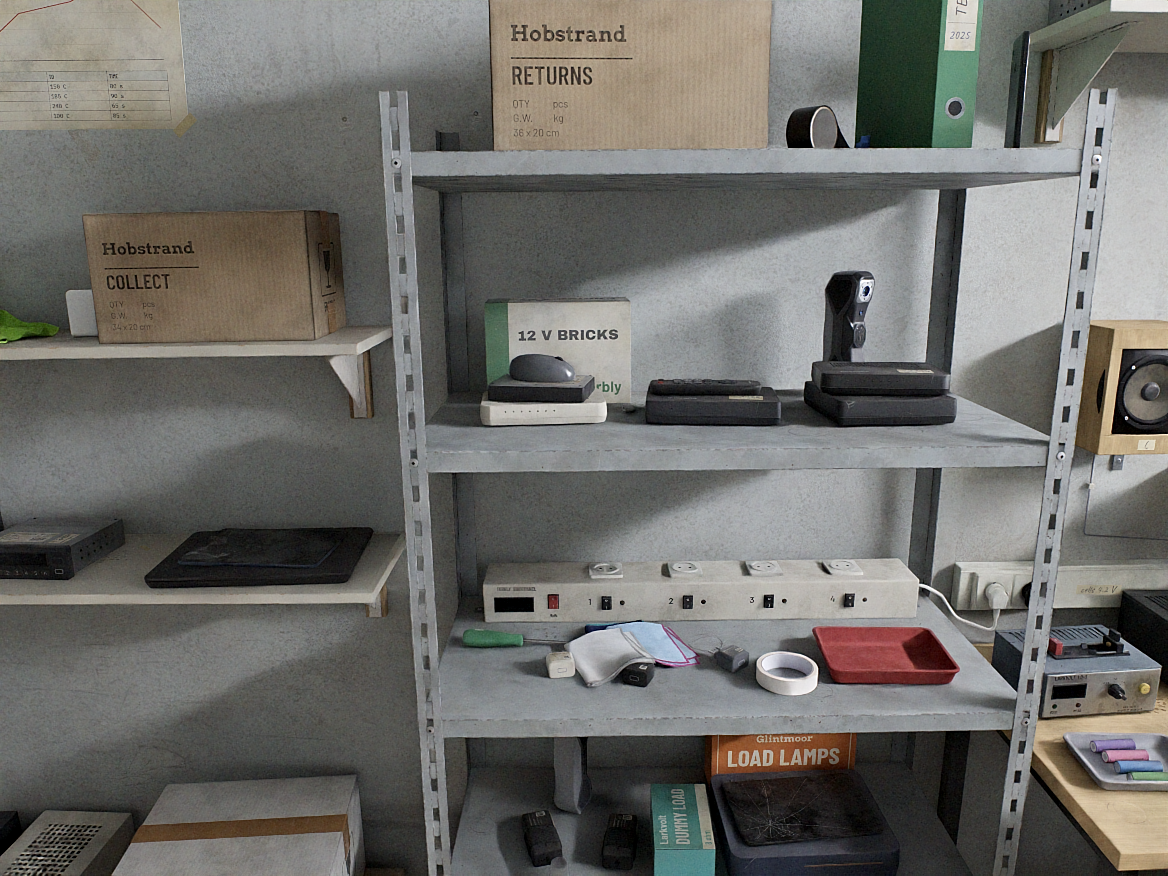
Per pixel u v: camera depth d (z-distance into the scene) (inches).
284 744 69.09
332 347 50.72
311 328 52.05
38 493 63.91
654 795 59.59
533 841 57.64
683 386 50.61
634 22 41.85
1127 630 63.35
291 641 66.89
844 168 40.98
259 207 59.01
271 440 63.00
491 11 41.24
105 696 68.02
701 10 41.92
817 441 45.66
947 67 42.23
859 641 56.08
